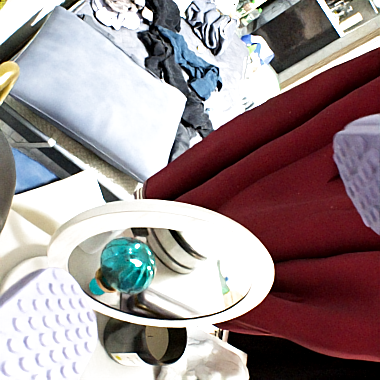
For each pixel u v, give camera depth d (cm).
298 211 44.0
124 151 112.3
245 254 23.8
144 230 22.8
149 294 29.4
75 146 114.3
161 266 25.9
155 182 80.2
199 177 72.4
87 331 8.2
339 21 350.5
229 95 208.2
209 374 49.1
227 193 59.8
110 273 27.2
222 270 25.8
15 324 6.0
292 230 42.2
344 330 29.7
